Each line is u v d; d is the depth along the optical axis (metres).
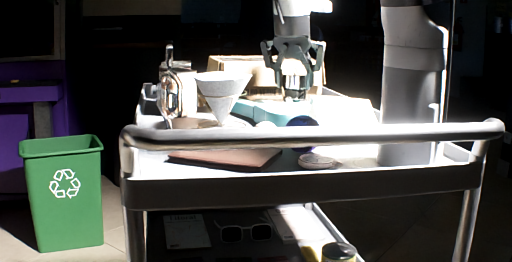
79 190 2.113
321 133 0.505
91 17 3.046
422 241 2.329
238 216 1.387
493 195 2.958
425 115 0.633
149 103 1.151
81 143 2.330
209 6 9.998
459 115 5.804
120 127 3.162
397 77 0.637
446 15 7.513
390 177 0.597
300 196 0.579
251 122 0.957
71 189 2.093
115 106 3.206
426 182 0.610
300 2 0.928
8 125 2.489
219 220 1.355
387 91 0.657
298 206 1.457
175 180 0.546
